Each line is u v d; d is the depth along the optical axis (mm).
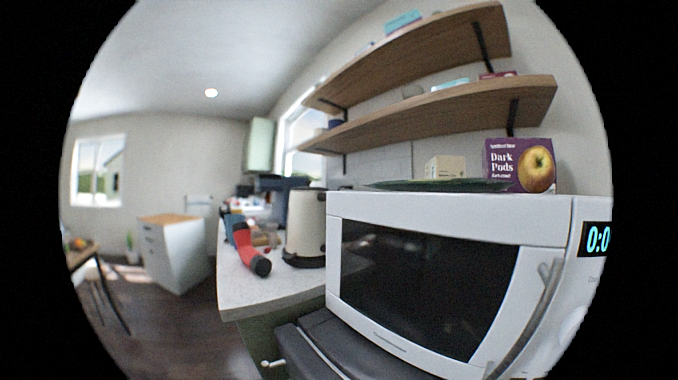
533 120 188
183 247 1203
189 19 376
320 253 426
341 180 909
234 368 497
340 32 907
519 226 77
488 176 201
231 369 480
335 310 269
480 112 273
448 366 93
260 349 237
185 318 740
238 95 1728
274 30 824
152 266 964
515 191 164
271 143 1930
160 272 967
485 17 121
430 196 148
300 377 145
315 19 762
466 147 419
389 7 541
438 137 497
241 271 346
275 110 2080
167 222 1072
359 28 760
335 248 269
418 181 173
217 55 924
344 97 744
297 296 291
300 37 948
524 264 67
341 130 542
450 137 461
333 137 602
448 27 228
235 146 2458
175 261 1050
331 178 982
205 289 1256
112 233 872
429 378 104
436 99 283
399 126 459
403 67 473
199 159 2069
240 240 398
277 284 314
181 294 1011
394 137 565
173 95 1231
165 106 1373
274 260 441
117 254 888
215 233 2270
